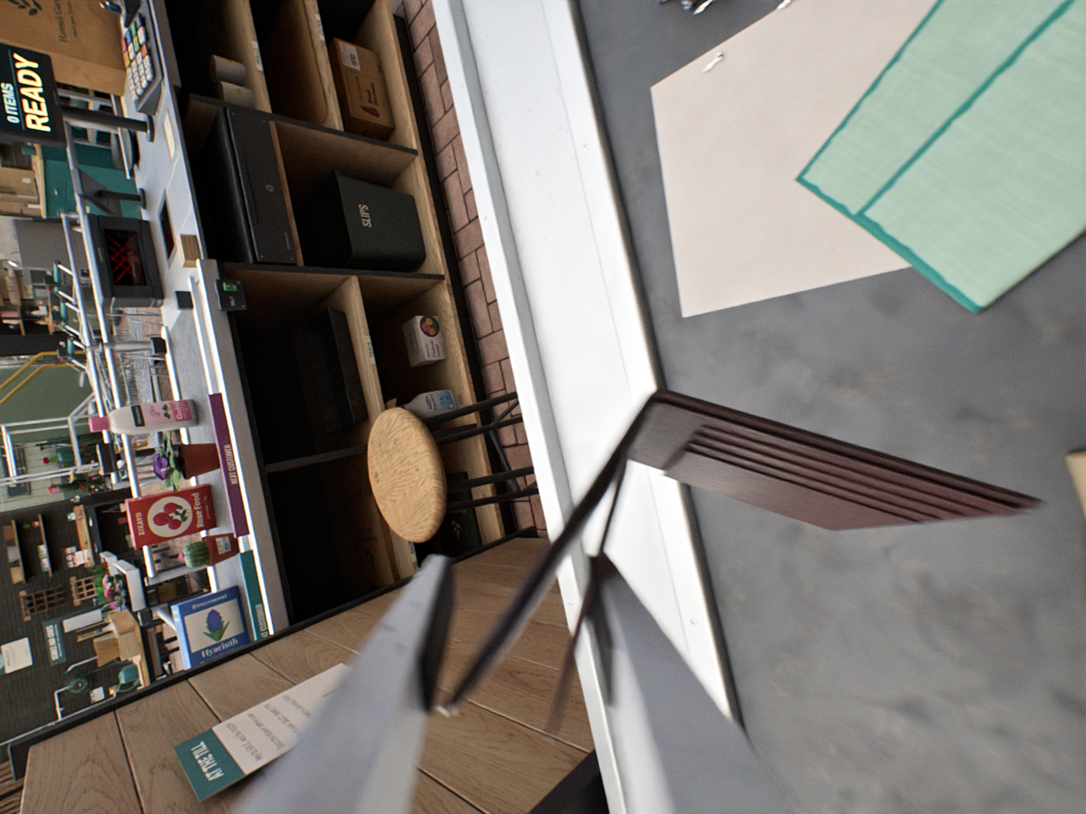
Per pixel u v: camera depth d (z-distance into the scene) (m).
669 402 0.111
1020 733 0.268
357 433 1.710
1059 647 0.253
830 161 0.293
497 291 0.496
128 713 0.968
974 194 0.250
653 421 0.125
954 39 0.249
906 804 0.311
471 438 1.843
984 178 0.247
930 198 0.263
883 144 0.274
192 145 1.531
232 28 1.591
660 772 0.063
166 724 0.883
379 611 1.259
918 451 0.283
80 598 10.045
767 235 0.324
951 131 0.254
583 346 0.452
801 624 0.342
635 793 0.077
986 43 0.241
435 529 1.127
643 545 0.434
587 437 0.463
